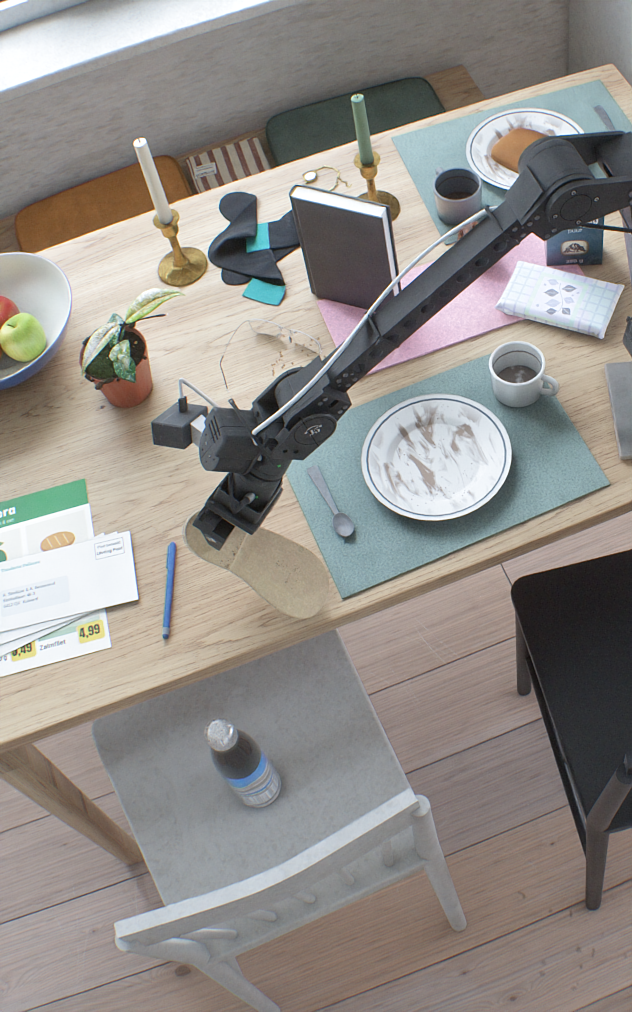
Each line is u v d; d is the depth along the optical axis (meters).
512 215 1.262
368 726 1.783
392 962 1.999
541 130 2.053
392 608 2.390
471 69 2.696
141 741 1.775
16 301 1.853
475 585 2.414
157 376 1.794
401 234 1.937
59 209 2.373
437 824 2.141
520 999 1.957
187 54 2.343
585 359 1.785
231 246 1.928
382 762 1.751
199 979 1.983
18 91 2.067
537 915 2.041
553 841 2.117
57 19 2.164
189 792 1.728
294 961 2.002
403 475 1.675
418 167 2.019
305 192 1.689
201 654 1.539
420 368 1.786
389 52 2.560
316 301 1.865
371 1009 1.952
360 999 1.962
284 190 2.005
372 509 1.651
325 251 1.759
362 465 1.670
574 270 1.877
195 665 1.530
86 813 1.820
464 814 2.151
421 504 1.638
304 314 1.851
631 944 2.005
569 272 1.875
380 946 2.016
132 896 2.069
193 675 1.529
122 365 1.670
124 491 1.682
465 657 2.327
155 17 2.145
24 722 1.487
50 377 1.801
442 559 1.608
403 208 1.970
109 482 1.691
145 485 1.687
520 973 1.983
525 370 1.766
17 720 1.488
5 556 1.625
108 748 1.768
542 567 2.431
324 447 1.710
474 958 2.000
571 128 2.040
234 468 1.389
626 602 1.886
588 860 1.815
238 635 1.553
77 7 2.182
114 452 1.720
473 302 1.847
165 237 1.839
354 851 1.307
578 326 1.795
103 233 1.968
